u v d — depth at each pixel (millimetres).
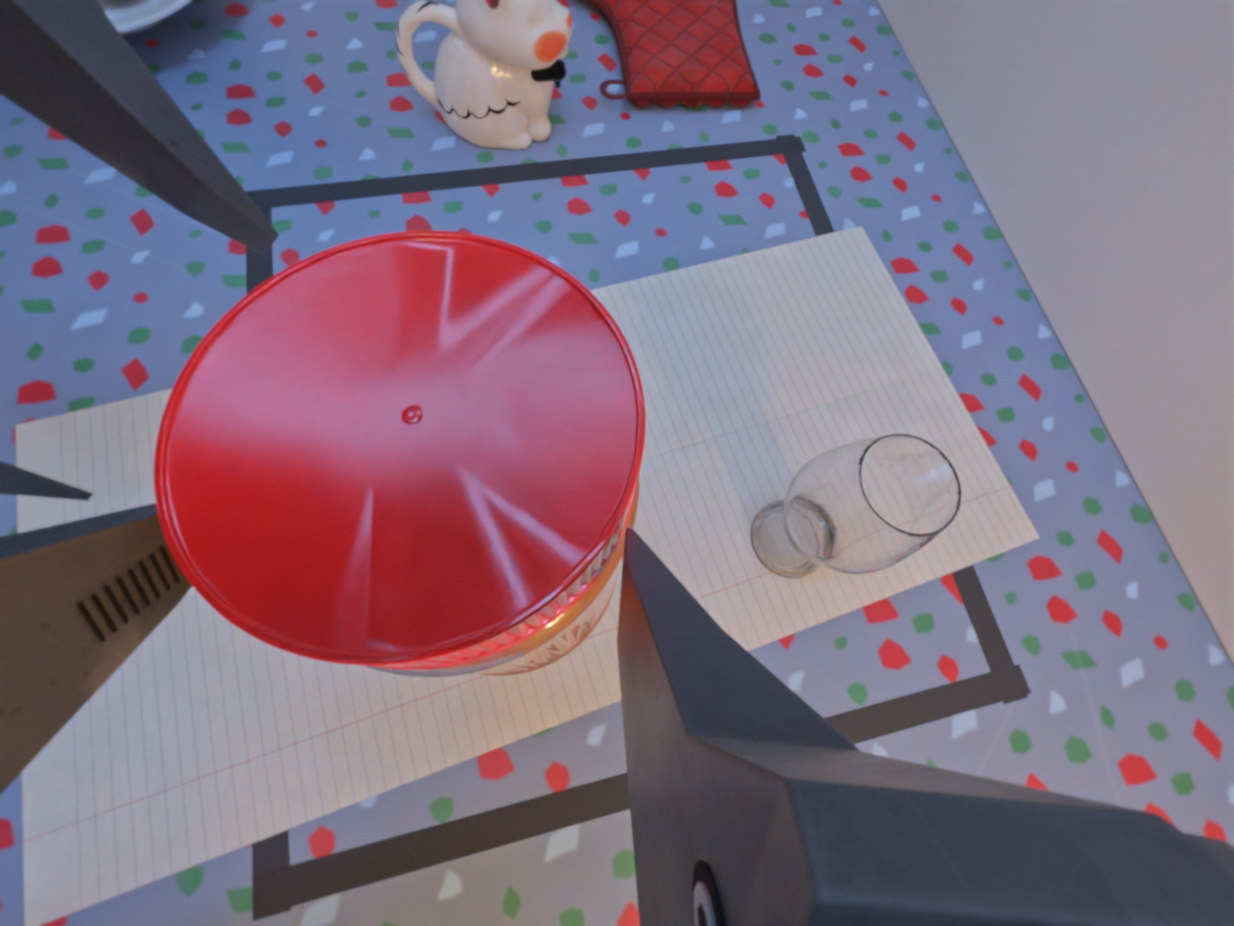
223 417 93
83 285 385
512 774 311
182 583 98
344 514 88
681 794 52
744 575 360
